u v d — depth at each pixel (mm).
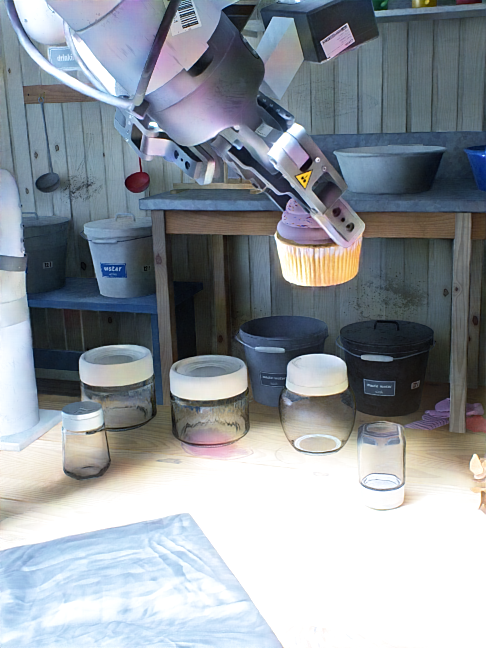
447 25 2791
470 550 785
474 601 707
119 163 3320
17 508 901
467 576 744
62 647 653
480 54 2780
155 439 1071
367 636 664
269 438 1060
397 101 2906
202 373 1045
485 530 820
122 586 732
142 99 492
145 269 3093
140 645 625
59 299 3126
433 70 2848
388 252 3052
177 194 2757
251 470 971
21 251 1032
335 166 3020
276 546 805
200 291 3346
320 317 3204
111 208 3391
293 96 3022
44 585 748
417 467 962
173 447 1044
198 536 821
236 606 705
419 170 2515
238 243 3239
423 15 2624
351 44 523
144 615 701
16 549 810
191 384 1009
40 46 3312
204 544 805
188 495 915
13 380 1060
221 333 3294
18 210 1021
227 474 963
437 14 2610
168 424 1119
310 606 708
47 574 763
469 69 2803
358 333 2792
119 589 728
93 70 758
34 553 804
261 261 3226
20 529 856
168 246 2727
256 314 3290
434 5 2650
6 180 1018
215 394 1009
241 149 532
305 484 931
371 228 2477
